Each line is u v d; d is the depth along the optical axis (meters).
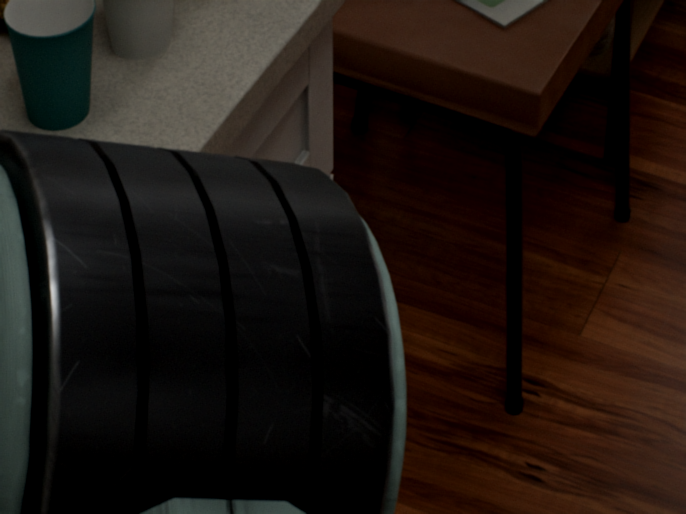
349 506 0.369
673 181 2.874
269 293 0.365
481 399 2.521
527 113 2.247
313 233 0.379
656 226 2.792
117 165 0.372
